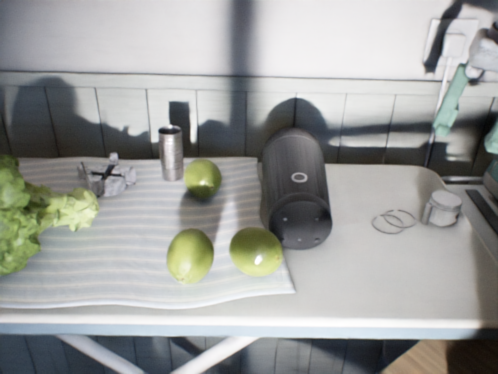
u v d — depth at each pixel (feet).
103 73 2.896
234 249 1.909
